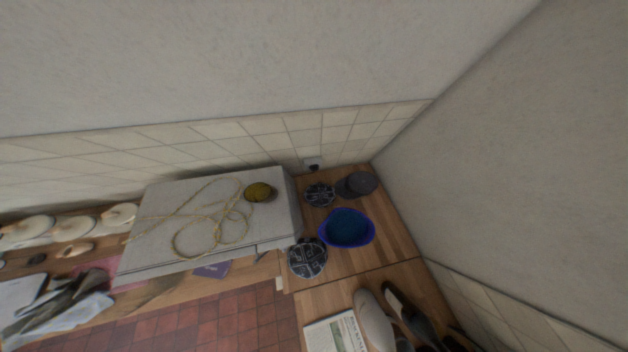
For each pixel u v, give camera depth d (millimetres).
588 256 204
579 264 213
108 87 183
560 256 229
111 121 233
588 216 195
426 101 342
